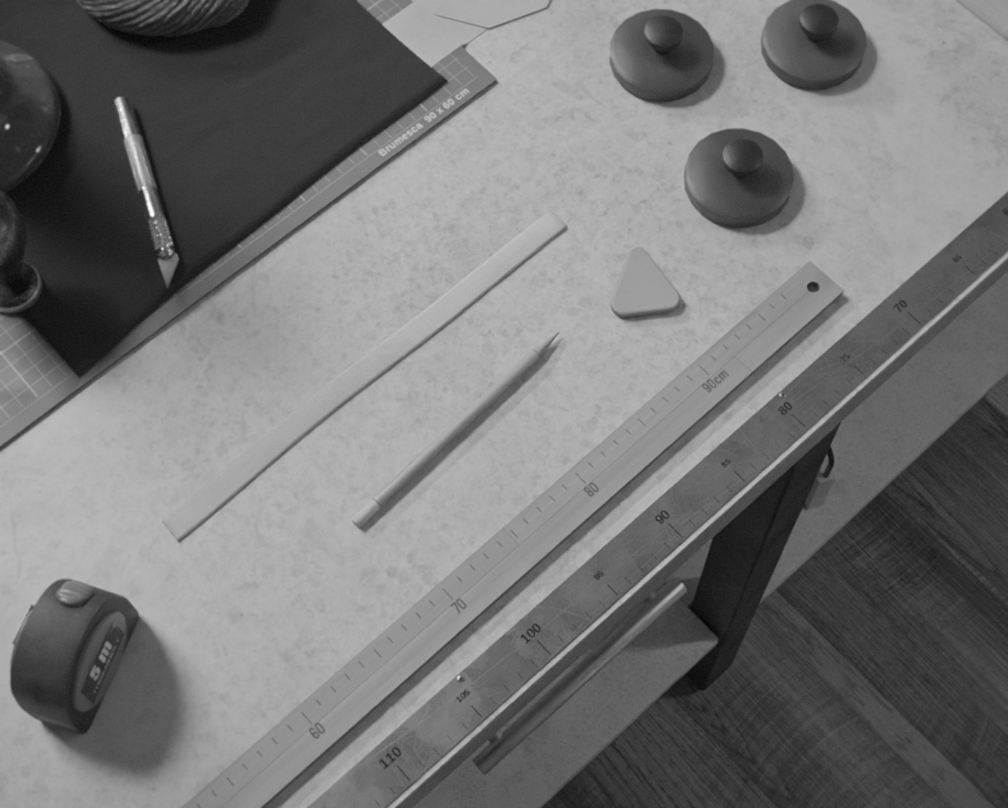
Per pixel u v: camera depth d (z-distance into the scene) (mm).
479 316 875
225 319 875
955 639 1736
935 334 894
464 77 943
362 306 878
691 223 900
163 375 860
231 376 859
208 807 751
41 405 849
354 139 922
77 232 896
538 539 810
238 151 919
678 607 1518
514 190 911
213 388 856
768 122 931
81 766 766
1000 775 1670
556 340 868
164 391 856
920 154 920
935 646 1733
